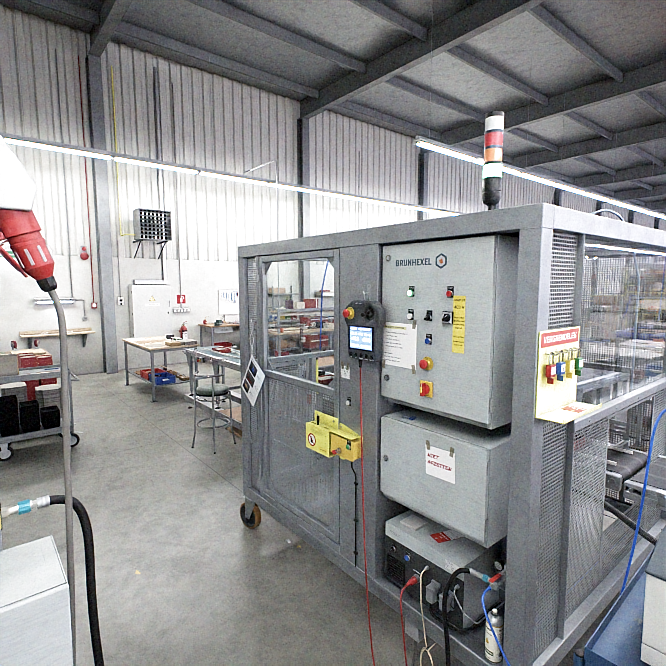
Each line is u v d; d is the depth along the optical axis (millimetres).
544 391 1555
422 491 1964
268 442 3008
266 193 11368
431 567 1986
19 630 719
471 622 1921
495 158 1706
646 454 2505
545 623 1790
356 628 2366
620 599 1287
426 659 2173
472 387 1730
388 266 2033
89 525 1003
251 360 3032
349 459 2214
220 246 10669
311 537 2633
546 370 1521
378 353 2051
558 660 1827
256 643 2270
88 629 2371
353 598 2589
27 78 8103
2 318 8115
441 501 1886
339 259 2278
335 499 2430
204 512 3564
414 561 2064
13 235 826
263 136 11169
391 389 2070
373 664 2118
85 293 8926
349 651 2220
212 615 2462
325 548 2530
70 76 8489
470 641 1846
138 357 9670
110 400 7019
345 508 2371
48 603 742
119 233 9236
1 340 8132
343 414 2331
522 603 1608
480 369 1697
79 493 3901
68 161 8602
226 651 2223
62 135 8490
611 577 2249
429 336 1875
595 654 1092
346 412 2311
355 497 2286
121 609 2512
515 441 1585
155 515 3522
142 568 2870
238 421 5274
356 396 2241
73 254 8774
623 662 1101
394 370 2047
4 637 707
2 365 4721
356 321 2125
